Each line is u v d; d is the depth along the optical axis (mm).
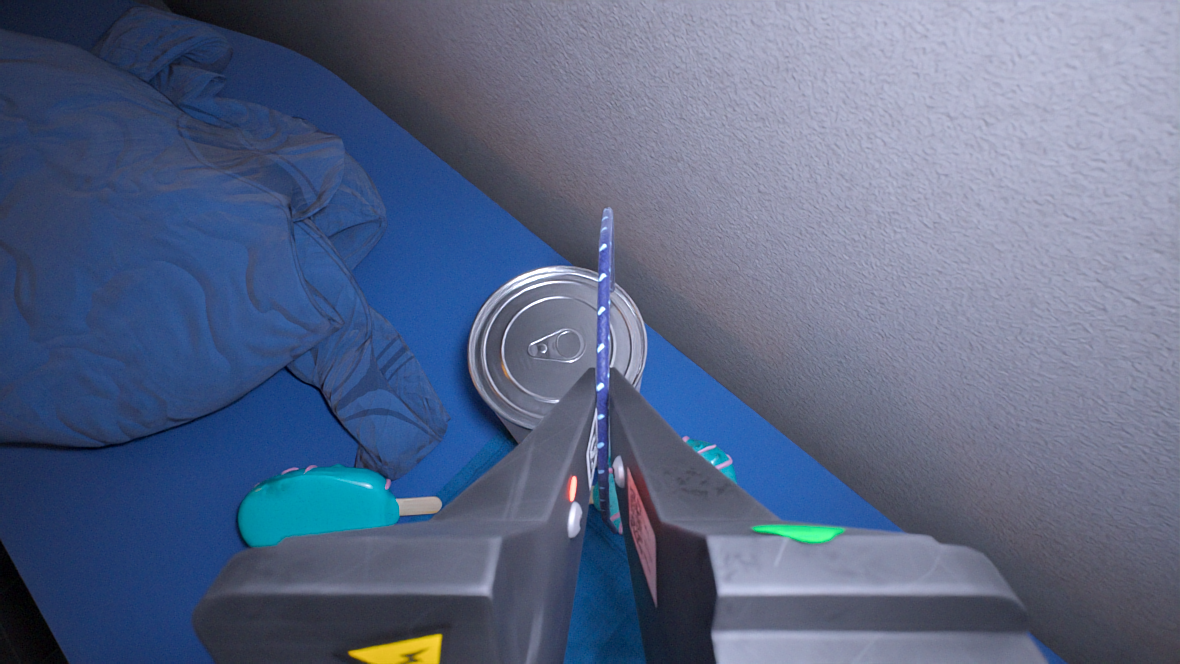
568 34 299
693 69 251
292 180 327
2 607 1152
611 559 302
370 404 308
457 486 322
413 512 307
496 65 381
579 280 251
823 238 270
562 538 84
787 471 318
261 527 283
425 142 629
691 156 298
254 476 330
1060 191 176
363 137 434
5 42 338
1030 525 319
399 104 597
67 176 286
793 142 240
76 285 273
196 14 1132
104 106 320
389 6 436
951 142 190
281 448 337
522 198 533
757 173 270
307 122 406
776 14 202
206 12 1033
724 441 326
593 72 307
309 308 287
